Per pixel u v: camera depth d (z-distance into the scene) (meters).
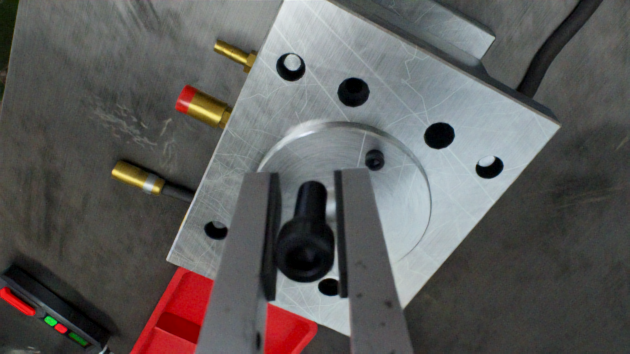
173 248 0.319
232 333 0.093
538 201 0.477
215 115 0.338
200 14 0.409
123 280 0.575
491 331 0.571
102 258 0.560
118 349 0.640
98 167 0.496
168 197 0.509
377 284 0.100
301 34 0.241
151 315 0.555
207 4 0.405
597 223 0.485
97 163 0.494
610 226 0.485
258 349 0.097
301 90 0.256
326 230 0.111
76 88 0.453
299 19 0.238
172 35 0.420
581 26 0.381
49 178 0.508
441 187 0.280
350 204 0.118
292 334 0.582
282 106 0.262
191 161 0.484
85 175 0.502
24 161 0.499
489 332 0.573
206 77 0.438
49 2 0.414
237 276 0.103
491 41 0.383
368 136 0.258
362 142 0.260
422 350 0.597
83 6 0.414
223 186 0.291
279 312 0.578
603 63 0.405
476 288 0.540
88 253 0.557
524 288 0.534
